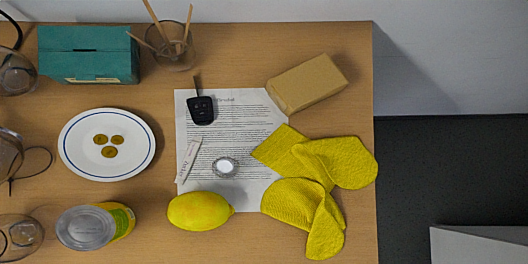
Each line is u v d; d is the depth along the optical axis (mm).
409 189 1510
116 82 598
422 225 1504
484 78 974
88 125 601
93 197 607
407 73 916
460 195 1509
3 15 563
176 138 611
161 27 541
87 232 504
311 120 613
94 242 504
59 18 608
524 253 965
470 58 819
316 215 578
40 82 615
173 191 608
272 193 603
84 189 607
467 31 678
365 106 615
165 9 576
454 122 1522
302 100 560
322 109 614
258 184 608
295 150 600
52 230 604
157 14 593
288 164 607
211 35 619
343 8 579
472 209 1507
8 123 612
